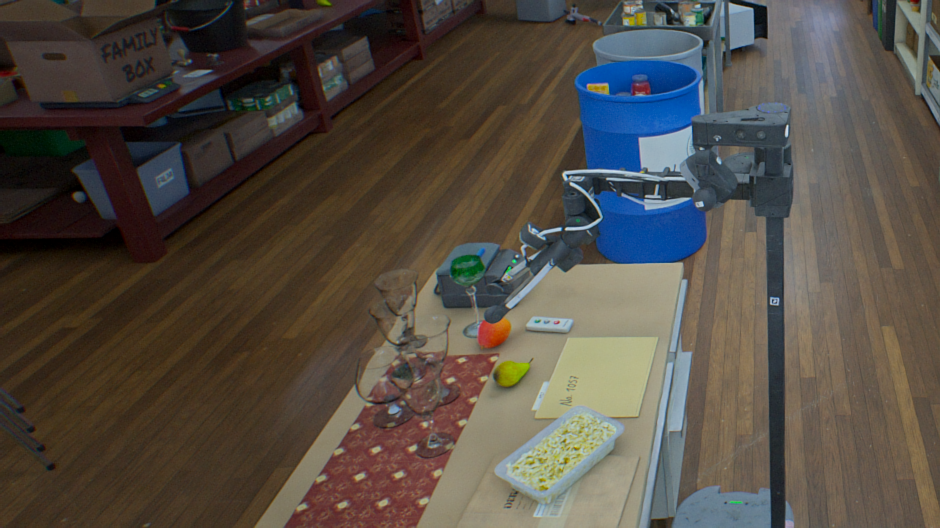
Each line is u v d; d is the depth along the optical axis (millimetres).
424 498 1559
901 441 2801
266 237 3939
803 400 2979
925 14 5913
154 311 3361
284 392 2935
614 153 3550
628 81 3925
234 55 4018
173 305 3403
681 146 3636
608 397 1833
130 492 2501
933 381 3099
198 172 4037
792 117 5661
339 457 1649
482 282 2107
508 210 4270
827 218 4295
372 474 1610
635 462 1655
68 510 2432
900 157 5071
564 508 1543
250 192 4370
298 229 4020
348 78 5499
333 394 2933
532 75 6337
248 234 3960
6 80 3339
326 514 1518
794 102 5946
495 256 2186
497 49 6954
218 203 4244
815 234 4131
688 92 3577
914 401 2992
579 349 1989
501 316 1723
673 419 2206
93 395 2891
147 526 2388
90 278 3569
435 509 1538
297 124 4845
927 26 5798
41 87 3218
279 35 4331
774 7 8689
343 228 4042
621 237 3736
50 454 2632
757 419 2880
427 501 1551
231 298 3462
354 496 1559
